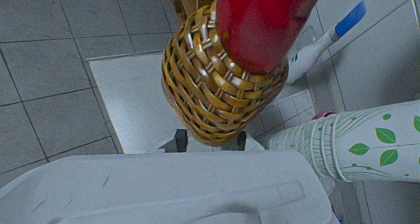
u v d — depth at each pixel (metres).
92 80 0.721
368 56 0.320
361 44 0.323
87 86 0.708
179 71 0.082
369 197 0.439
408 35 0.250
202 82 0.083
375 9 0.278
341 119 0.138
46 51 0.625
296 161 0.123
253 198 0.083
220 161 0.096
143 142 0.213
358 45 0.330
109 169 0.066
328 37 0.268
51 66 0.633
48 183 0.051
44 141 0.601
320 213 0.085
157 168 0.075
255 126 0.338
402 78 0.280
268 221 0.071
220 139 0.112
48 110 0.617
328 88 0.424
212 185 0.079
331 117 0.157
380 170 0.105
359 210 0.473
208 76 0.081
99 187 0.058
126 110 0.204
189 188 0.073
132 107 0.208
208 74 0.080
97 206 0.052
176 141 0.117
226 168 0.092
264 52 0.070
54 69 0.638
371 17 0.289
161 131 0.229
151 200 0.061
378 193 0.408
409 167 0.089
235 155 0.105
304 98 0.455
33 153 0.578
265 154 0.118
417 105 0.089
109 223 0.051
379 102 0.332
